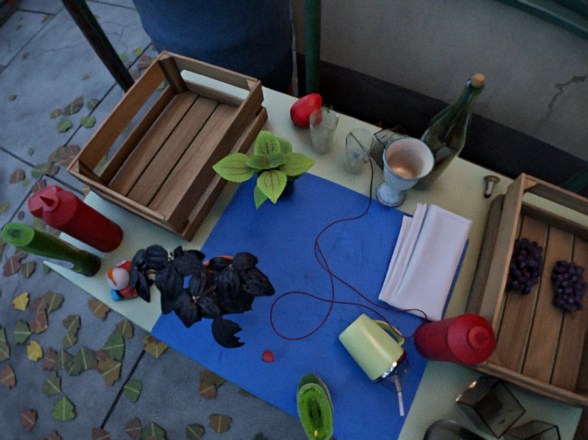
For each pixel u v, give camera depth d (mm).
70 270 765
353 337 610
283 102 906
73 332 1432
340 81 1602
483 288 693
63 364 1386
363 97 1627
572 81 1029
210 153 693
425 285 674
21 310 1485
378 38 1288
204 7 932
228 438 1262
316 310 703
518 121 1304
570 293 637
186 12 942
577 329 647
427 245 678
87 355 1394
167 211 652
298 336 687
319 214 781
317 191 803
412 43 1236
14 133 1890
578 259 700
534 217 737
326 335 684
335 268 733
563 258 704
